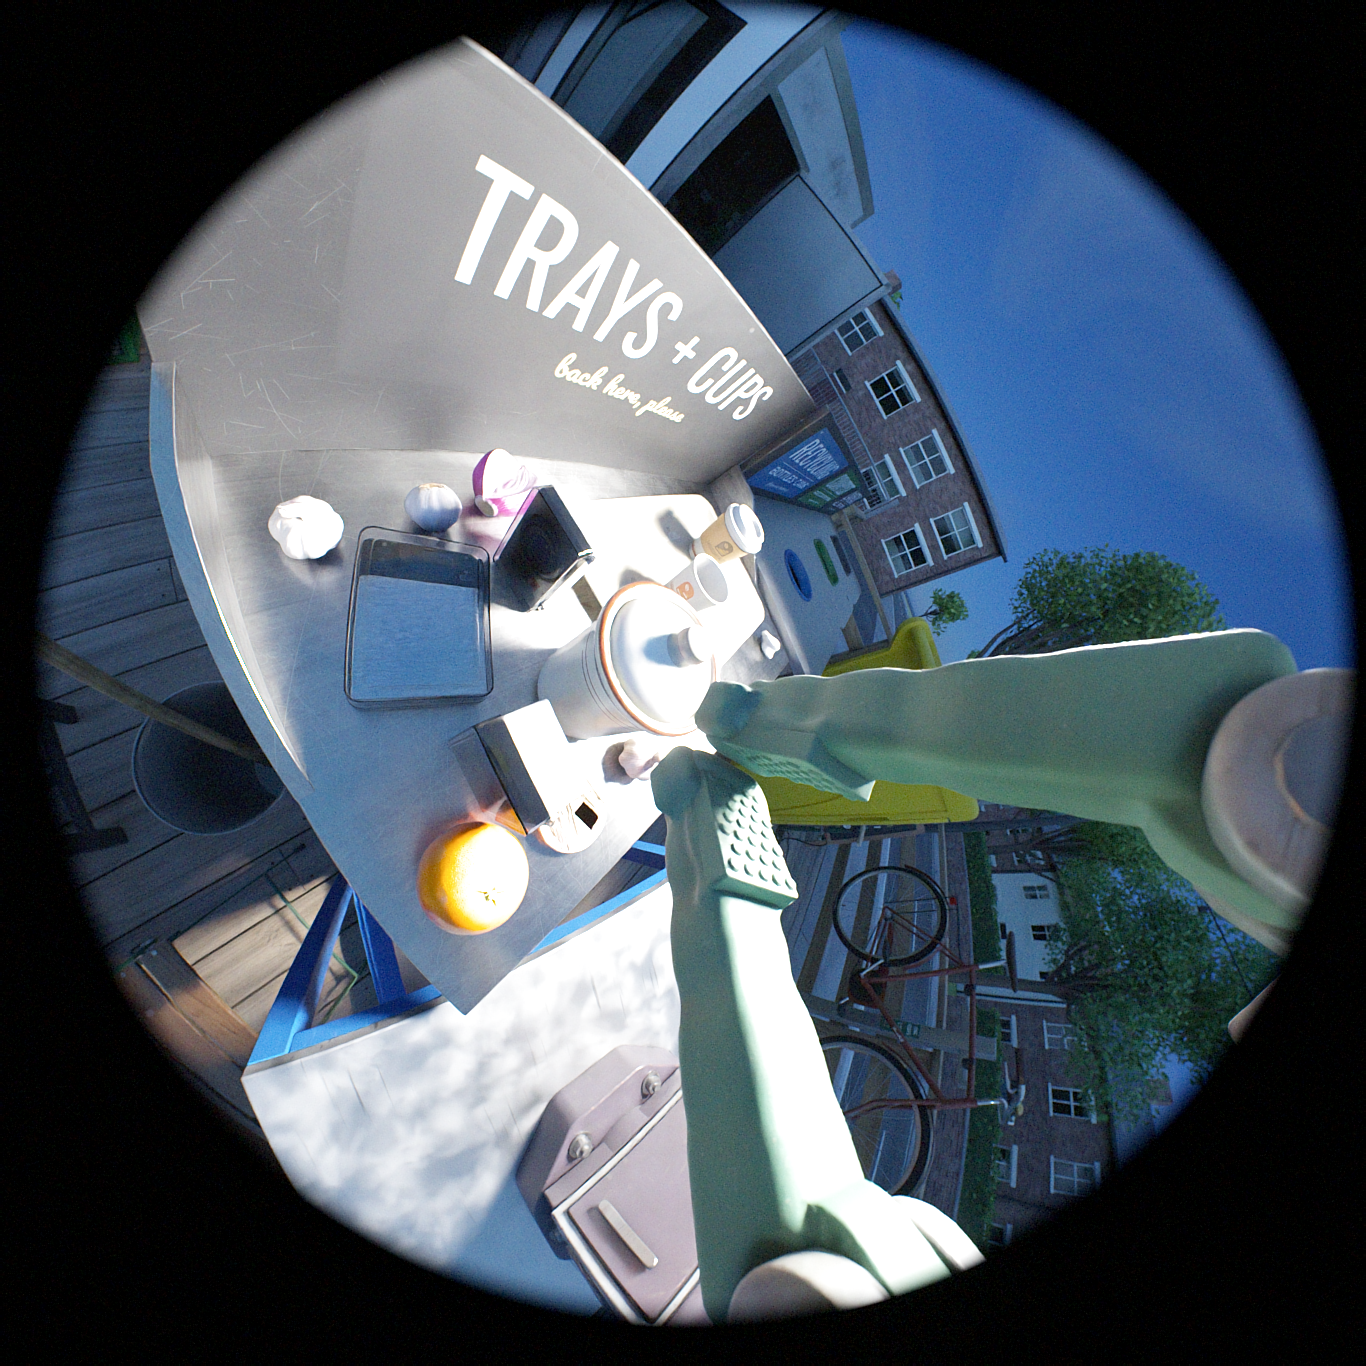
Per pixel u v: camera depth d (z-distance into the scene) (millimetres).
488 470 264
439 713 233
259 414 129
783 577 884
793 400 491
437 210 95
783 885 58
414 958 164
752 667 642
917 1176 467
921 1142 558
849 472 1085
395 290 123
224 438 122
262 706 129
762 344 330
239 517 141
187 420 86
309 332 112
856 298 1118
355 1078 116
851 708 52
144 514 359
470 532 288
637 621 220
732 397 423
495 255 136
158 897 274
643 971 324
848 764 55
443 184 84
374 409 191
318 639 177
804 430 597
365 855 166
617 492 476
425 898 152
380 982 497
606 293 200
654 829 1432
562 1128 171
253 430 135
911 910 1758
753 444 611
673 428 446
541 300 183
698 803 70
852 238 979
